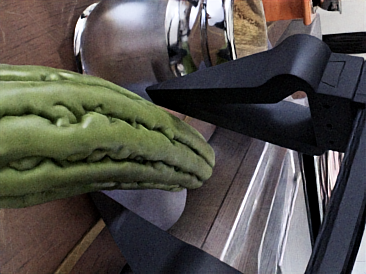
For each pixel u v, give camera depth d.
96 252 0.202
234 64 0.145
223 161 0.376
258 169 0.336
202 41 0.191
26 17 0.168
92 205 0.208
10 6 0.155
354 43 2.041
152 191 0.195
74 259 0.177
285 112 0.161
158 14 0.191
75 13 0.210
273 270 0.286
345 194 0.103
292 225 0.424
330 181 0.618
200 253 0.087
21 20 0.164
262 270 0.287
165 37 0.189
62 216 0.179
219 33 0.181
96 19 0.197
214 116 0.155
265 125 0.155
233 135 0.430
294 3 0.592
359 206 0.100
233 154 0.388
